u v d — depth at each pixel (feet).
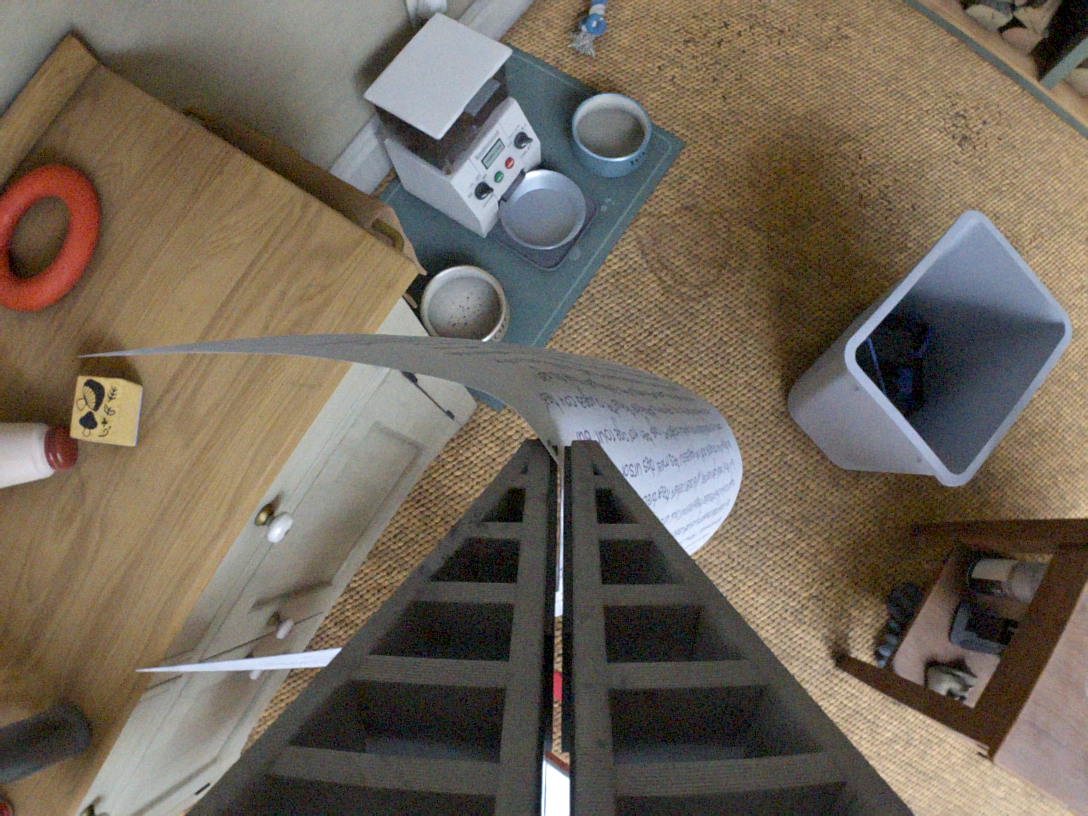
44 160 2.000
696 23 4.947
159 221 1.955
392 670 0.217
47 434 1.733
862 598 4.315
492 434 4.490
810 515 4.401
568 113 4.809
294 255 1.932
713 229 4.688
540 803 0.211
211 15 2.534
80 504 1.827
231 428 1.859
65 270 1.841
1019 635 2.689
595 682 0.212
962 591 3.676
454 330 4.544
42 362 1.892
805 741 0.191
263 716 4.217
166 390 1.876
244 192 1.964
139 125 2.009
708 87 4.857
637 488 0.524
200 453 1.849
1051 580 2.691
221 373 1.883
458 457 4.470
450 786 0.175
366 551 4.063
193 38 2.532
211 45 2.654
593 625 0.238
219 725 3.223
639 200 4.706
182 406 1.869
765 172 4.753
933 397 4.249
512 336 4.569
